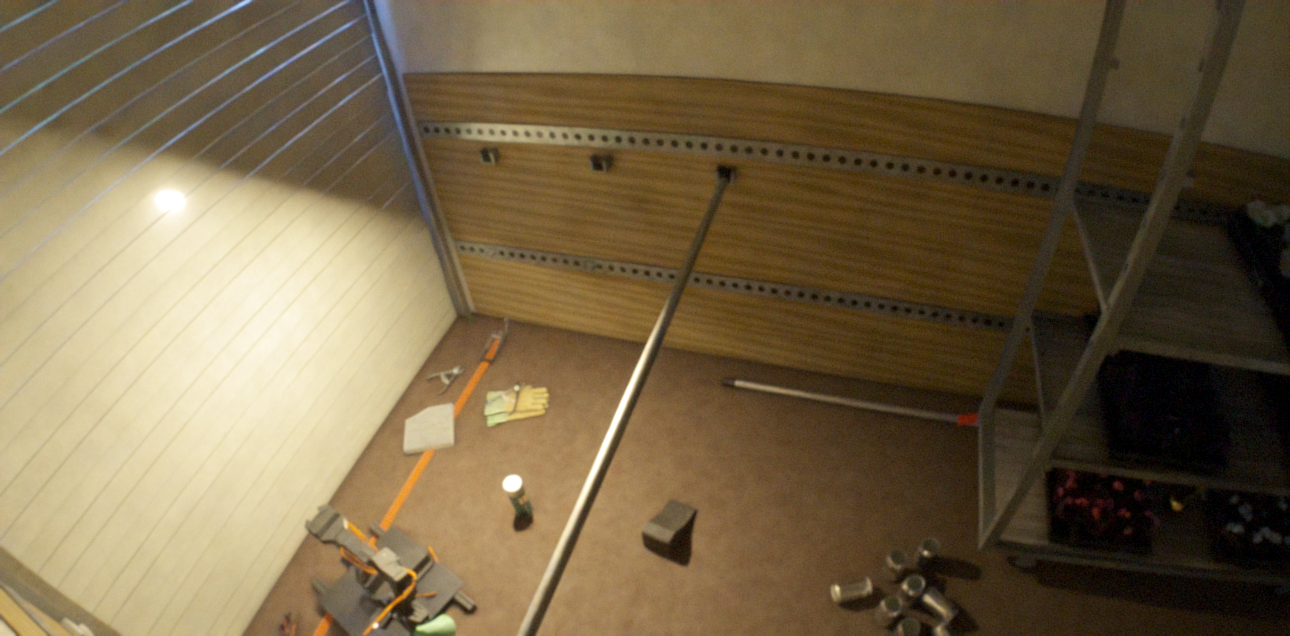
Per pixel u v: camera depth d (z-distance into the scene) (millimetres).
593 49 2010
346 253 2262
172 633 1634
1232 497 1562
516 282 2844
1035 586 1807
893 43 1689
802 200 2119
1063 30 1484
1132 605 1681
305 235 2045
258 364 1924
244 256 1811
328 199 2123
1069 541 1670
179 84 1476
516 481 2143
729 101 1973
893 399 2457
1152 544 1644
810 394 2489
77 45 1173
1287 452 1312
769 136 2007
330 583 2080
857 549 2015
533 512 2256
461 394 2709
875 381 2535
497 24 2052
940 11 1583
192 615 1712
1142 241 1025
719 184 2063
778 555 2039
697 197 2250
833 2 1673
